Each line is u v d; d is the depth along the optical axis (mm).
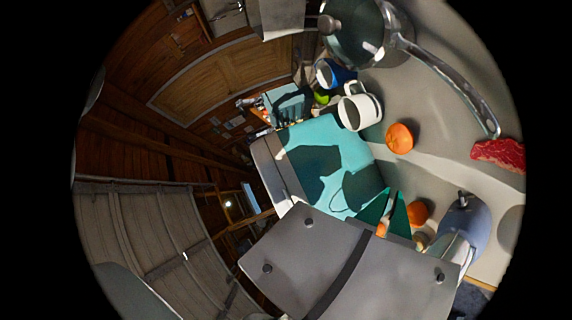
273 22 467
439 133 125
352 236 70
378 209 101
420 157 188
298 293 50
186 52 570
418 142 180
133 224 362
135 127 684
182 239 833
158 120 1034
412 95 143
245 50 993
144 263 306
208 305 594
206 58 810
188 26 305
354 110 290
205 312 501
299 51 1120
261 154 326
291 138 333
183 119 1426
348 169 338
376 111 224
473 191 76
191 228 1041
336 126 346
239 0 307
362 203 333
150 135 995
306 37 878
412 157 210
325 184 330
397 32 58
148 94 609
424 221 185
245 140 3313
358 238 68
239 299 1019
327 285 51
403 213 89
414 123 171
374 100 219
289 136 333
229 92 1549
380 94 214
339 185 332
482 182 55
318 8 600
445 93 80
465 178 92
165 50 359
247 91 1731
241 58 1084
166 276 431
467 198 84
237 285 1156
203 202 3286
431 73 83
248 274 61
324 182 330
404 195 272
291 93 1944
